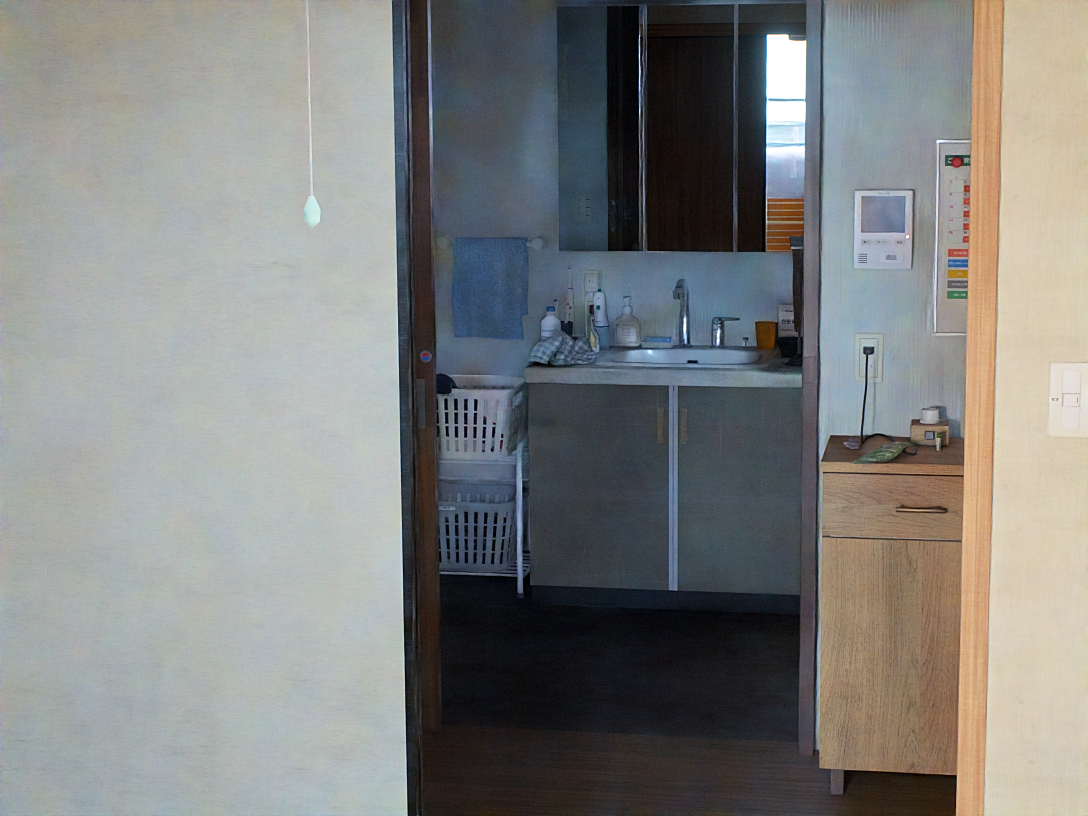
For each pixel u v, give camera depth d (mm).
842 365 5141
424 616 5399
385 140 3554
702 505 6592
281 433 3668
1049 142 3325
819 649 5258
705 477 6577
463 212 7158
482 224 7152
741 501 6567
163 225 3652
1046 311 3365
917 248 5064
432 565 5374
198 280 3655
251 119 3593
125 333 3696
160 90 3617
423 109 5200
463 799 4952
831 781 4962
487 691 5827
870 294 5102
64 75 3646
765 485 6545
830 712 4899
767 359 6675
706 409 6544
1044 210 3342
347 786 3744
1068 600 3427
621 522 6650
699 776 5102
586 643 6315
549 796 4968
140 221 3659
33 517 3782
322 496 3671
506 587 7021
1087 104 3305
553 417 6641
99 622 3788
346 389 3634
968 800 3505
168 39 3600
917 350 5101
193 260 3651
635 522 6641
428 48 5180
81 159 3663
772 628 6469
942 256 5044
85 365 3719
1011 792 3493
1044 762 3475
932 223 5048
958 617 4808
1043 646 3446
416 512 3679
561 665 6080
